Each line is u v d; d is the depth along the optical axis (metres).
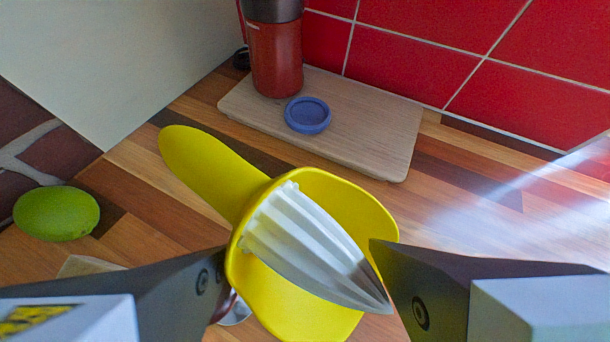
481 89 0.329
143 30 0.289
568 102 0.292
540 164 0.330
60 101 0.244
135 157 0.306
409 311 0.065
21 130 0.227
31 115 0.228
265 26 0.257
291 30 0.269
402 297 0.069
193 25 0.351
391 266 0.077
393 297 0.076
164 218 0.260
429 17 0.291
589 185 0.312
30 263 0.227
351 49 0.374
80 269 0.202
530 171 0.321
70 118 0.258
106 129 0.299
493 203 0.289
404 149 0.313
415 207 0.282
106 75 0.273
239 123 0.350
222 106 0.345
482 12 0.264
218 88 0.395
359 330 0.208
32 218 0.197
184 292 0.057
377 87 0.407
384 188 0.295
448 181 0.306
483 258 0.058
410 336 0.065
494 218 0.278
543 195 0.300
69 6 0.220
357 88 0.385
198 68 0.395
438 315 0.051
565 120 0.309
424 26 0.301
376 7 0.310
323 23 0.363
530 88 0.299
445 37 0.300
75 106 0.258
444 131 0.359
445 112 0.380
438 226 0.269
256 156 0.315
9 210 0.244
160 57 0.324
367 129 0.331
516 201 0.293
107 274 0.054
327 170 0.307
